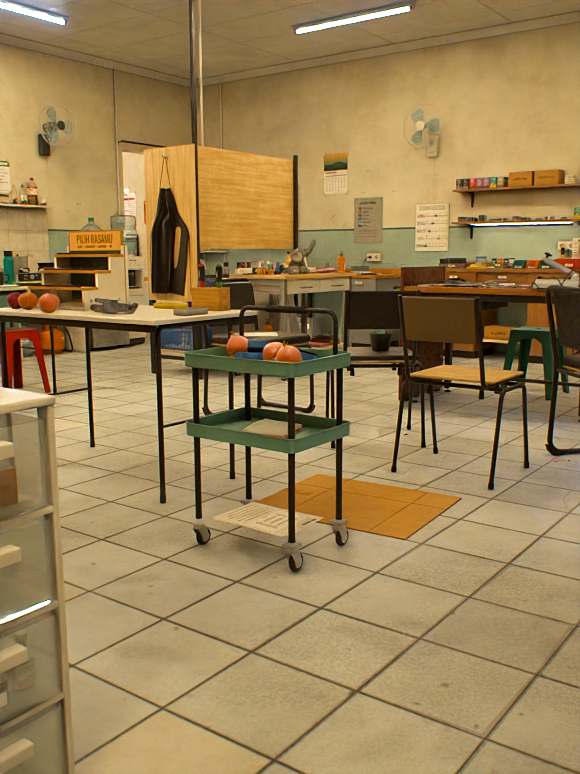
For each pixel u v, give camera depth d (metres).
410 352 4.005
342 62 8.207
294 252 6.287
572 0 6.435
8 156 7.564
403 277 5.008
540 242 7.249
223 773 1.468
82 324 3.130
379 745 1.550
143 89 8.839
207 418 2.633
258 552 2.563
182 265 6.040
